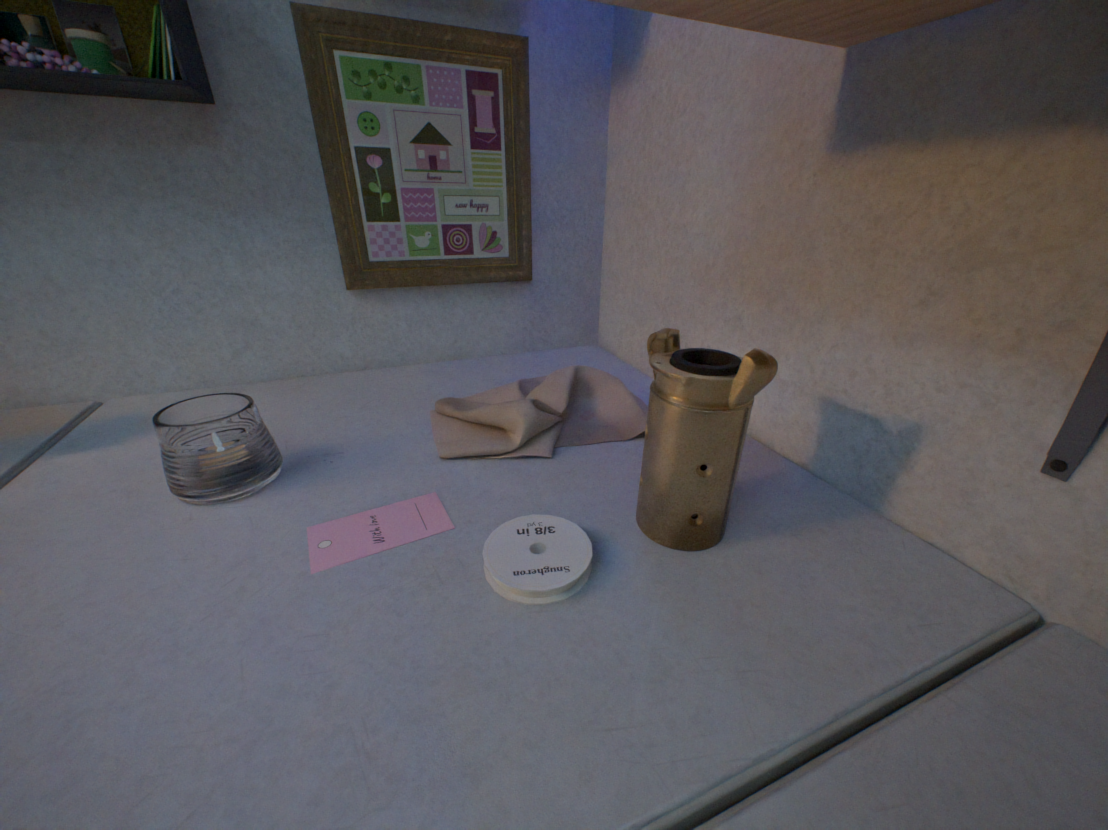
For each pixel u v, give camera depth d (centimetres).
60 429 49.0
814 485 40.8
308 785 19.5
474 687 23.5
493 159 61.4
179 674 24.0
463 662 24.8
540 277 72.0
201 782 19.6
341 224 57.0
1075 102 24.2
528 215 65.2
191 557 31.7
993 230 28.2
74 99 45.6
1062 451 26.6
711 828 18.4
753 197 44.6
